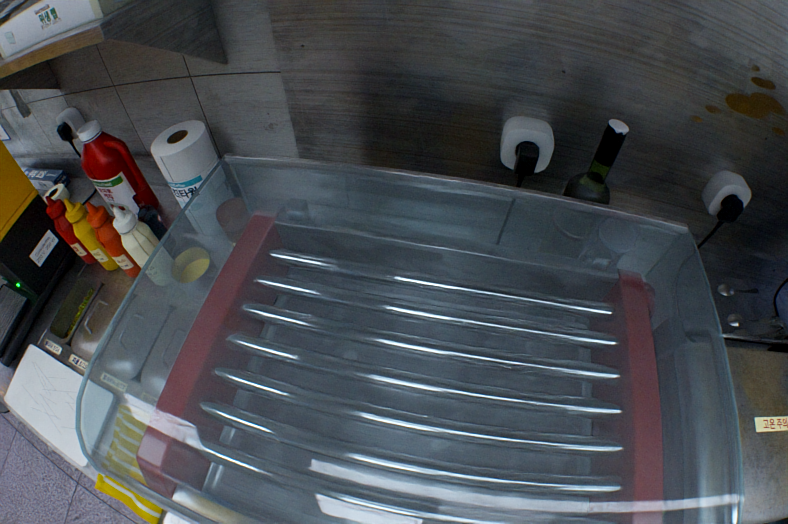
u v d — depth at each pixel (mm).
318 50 505
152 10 310
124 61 558
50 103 671
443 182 367
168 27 390
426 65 496
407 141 618
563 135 534
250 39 506
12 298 560
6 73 299
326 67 528
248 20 478
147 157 773
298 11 455
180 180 595
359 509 294
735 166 462
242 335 400
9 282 576
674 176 525
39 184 852
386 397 448
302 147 676
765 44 293
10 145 856
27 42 290
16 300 558
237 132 678
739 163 454
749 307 594
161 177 808
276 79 565
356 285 532
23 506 910
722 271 640
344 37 482
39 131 770
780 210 483
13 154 899
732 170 470
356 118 600
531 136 512
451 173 655
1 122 693
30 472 1024
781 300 598
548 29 408
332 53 506
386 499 297
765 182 456
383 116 586
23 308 551
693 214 572
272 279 446
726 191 469
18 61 283
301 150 682
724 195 477
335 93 566
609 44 396
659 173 531
